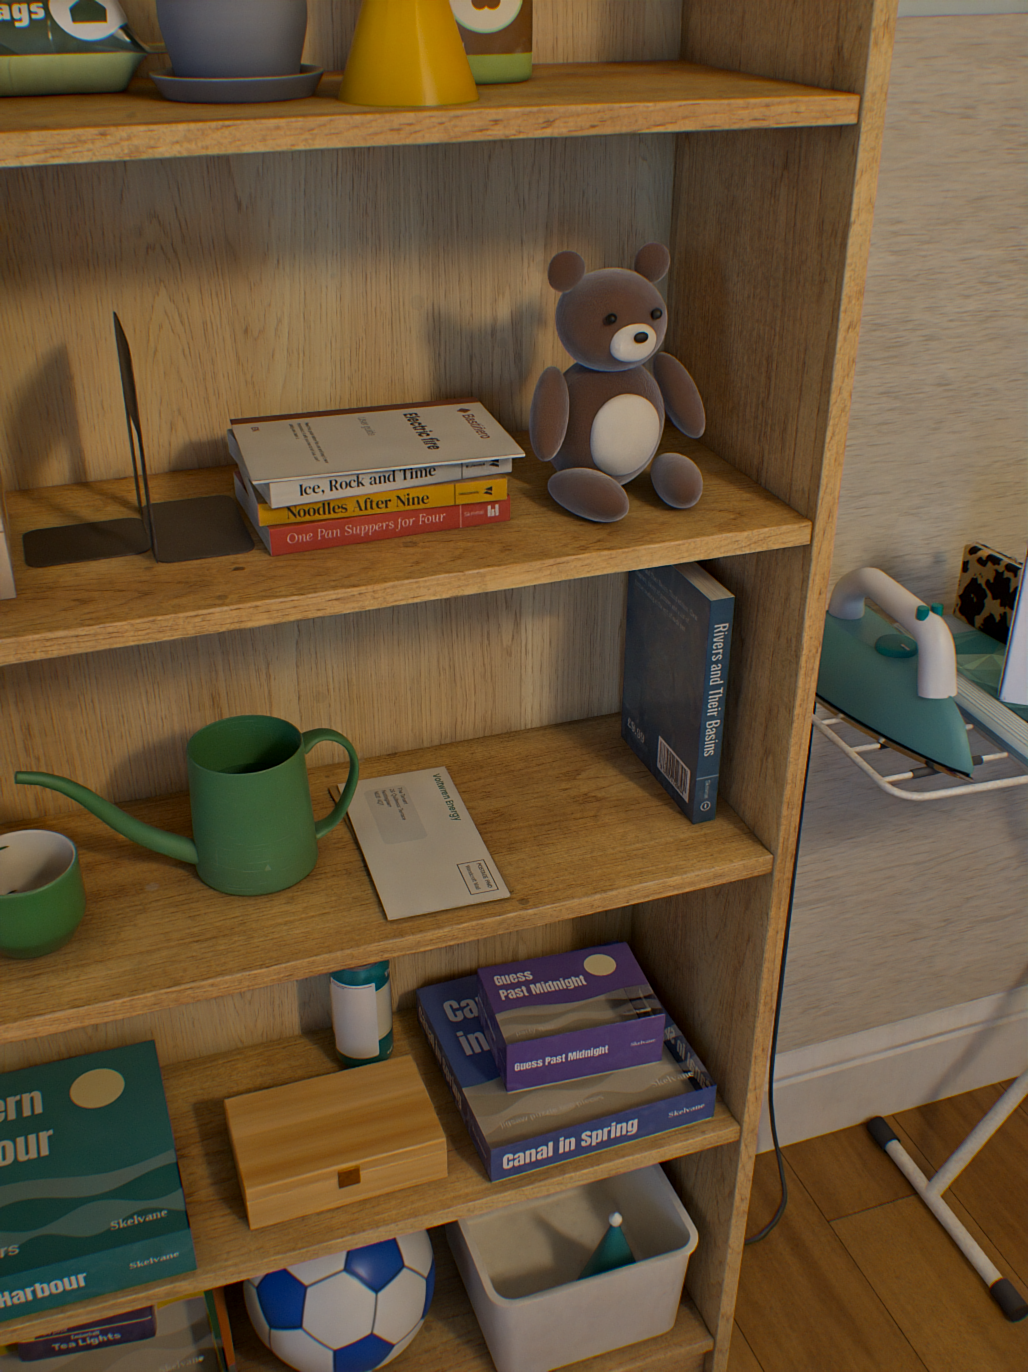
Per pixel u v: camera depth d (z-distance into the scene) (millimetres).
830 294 1030
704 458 1237
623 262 1260
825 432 1069
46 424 1155
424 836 1288
